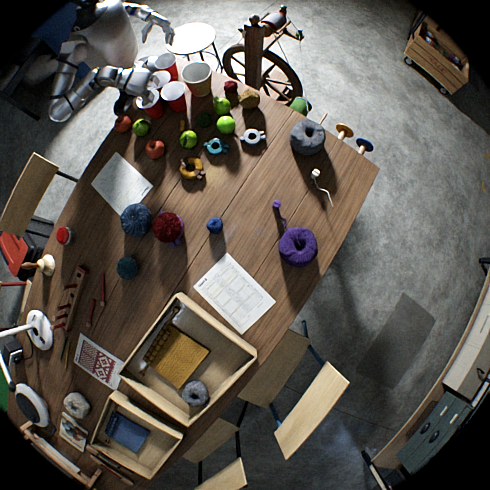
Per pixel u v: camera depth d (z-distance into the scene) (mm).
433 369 1445
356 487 1385
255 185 808
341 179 802
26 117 1660
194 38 1159
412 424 1251
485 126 1536
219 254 800
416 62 1447
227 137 819
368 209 1530
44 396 785
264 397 1048
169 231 729
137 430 755
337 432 1446
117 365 787
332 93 1579
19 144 1644
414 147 1544
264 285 791
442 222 1508
